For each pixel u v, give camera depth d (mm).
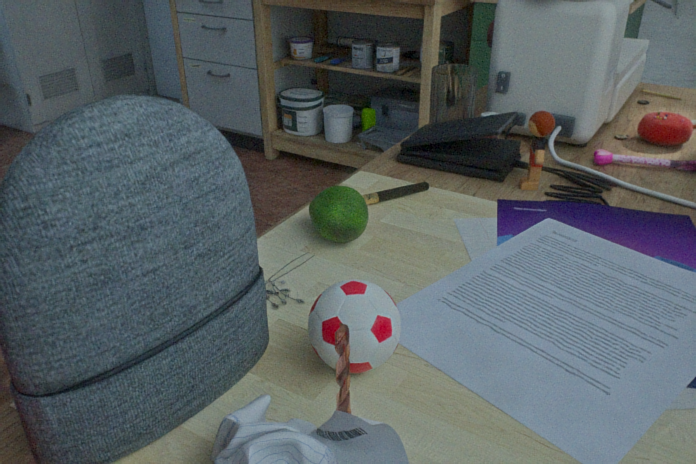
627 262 601
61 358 347
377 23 3200
